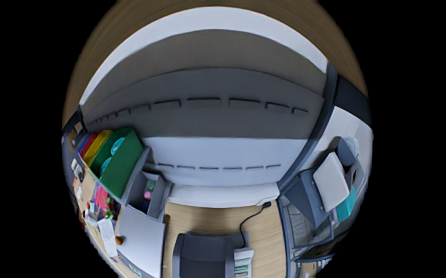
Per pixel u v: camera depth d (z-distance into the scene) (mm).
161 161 275
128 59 110
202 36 113
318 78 122
